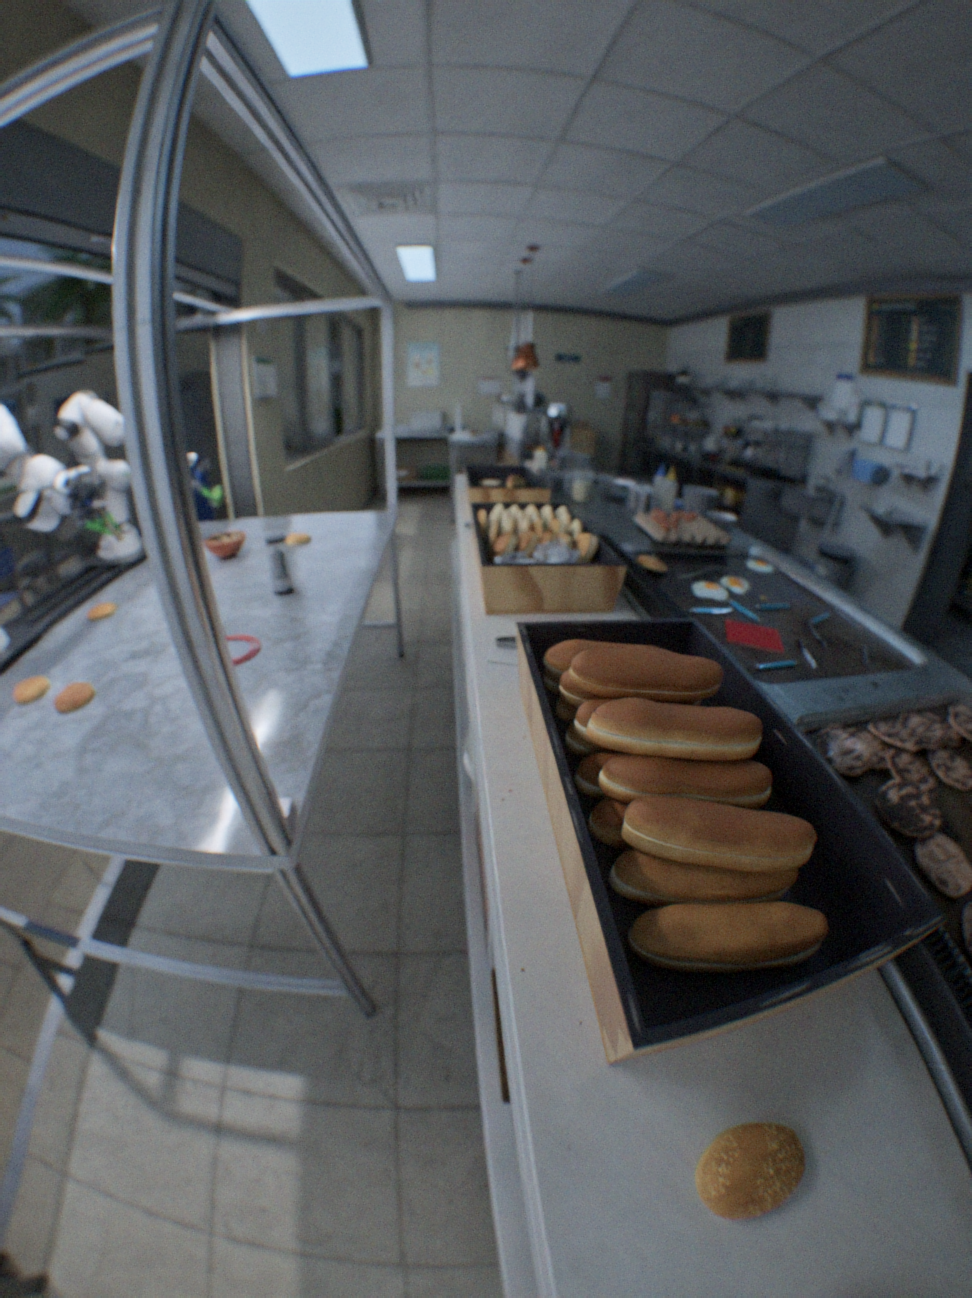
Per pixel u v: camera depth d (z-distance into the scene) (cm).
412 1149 64.2
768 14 39.1
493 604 111.0
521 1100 29.0
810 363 333.1
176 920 110.4
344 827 153.4
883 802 56.1
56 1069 52.5
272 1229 36.4
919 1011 26.6
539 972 40.1
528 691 71.3
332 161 161.6
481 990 72.3
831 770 47.6
